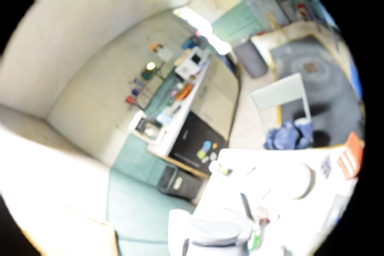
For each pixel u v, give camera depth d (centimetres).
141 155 149.7
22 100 31.3
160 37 183.4
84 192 43.9
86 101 118.2
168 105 168.8
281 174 29.6
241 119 162.7
